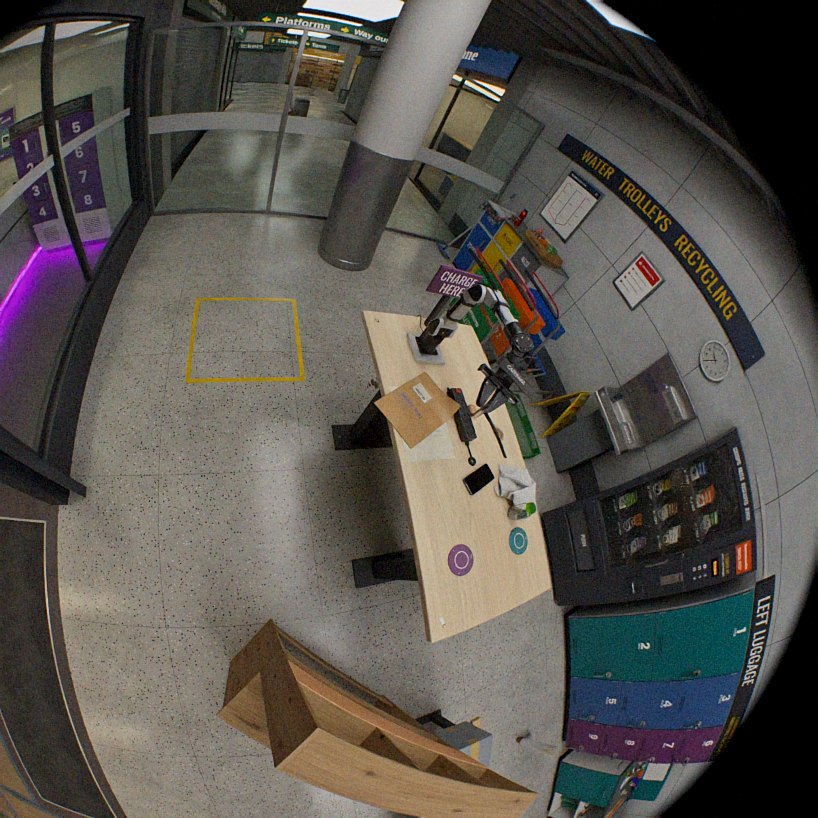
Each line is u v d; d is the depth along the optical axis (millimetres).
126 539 1505
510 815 266
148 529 1565
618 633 1262
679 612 817
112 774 756
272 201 3205
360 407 2220
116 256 2030
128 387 1869
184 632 1382
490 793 323
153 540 1548
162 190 2837
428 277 3163
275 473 1887
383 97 1318
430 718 1390
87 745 816
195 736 1100
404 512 1974
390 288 2887
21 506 1348
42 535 1336
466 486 1044
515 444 1196
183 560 1550
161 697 1167
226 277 2466
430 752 576
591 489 2244
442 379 1232
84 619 1229
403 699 1448
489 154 2752
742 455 549
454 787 339
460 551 940
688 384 1229
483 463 1112
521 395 2748
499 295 834
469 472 1079
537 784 1066
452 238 3864
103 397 1794
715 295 789
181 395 1942
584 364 2287
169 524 1610
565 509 1937
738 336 660
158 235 2554
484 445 1148
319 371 2265
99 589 1337
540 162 2074
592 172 1504
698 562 763
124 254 2195
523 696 1533
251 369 2142
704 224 642
